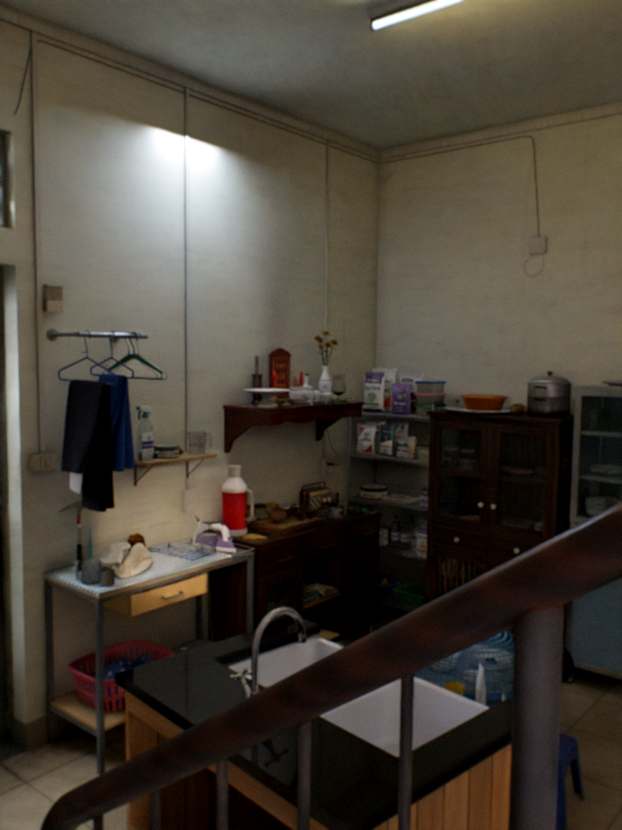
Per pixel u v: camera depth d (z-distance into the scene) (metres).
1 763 3.315
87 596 3.214
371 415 5.016
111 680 3.303
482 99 4.218
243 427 4.171
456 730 1.836
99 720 3.207
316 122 4.668
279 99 4.253
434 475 4.631
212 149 4.072
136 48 3.561
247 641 2.390
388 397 5.159
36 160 3.271
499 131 4.686
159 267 3.844
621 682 4.208
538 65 3.717
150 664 2.206
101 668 3.196
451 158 4.929
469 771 1.741
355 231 5.121
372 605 4.823
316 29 3.332
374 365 5.399
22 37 3.200
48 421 3.410
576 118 4.378
